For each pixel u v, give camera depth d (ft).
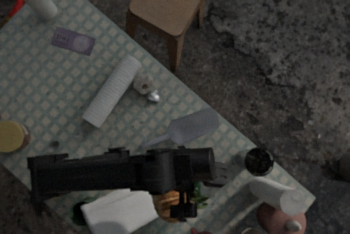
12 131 2.894
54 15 3.233
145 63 3.272
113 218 2.725
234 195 3.215
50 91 3.196
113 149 2.826
